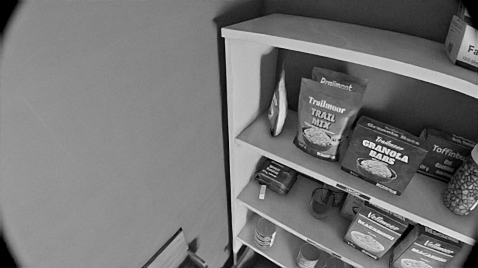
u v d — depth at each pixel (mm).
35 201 313
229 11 547
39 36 253
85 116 346
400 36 457
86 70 323
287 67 709
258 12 654
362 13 516
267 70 681
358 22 532
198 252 881
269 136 659
